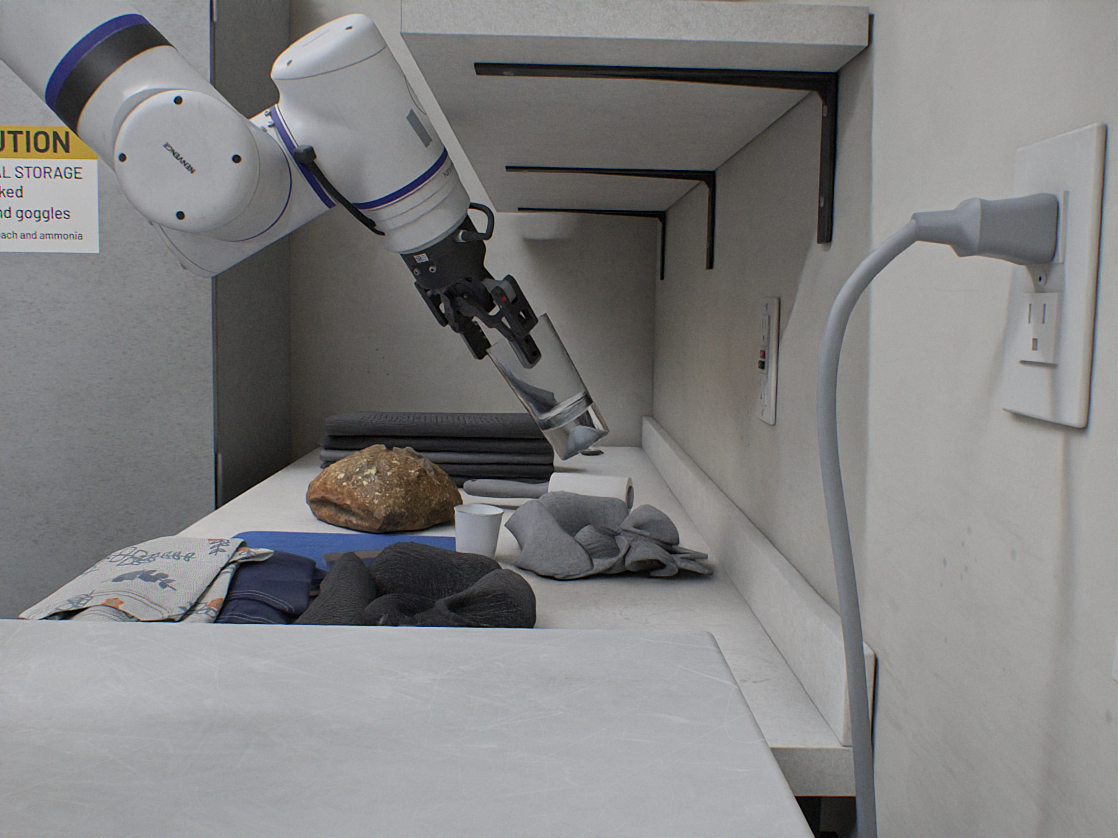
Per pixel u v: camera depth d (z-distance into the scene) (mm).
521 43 692
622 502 1203
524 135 1069
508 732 438
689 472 1365
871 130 679
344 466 1269
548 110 929
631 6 672
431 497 1249
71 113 761
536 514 1114
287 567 948
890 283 637
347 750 417
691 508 1341
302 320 2028
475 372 2045
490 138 1092
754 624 904
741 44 683
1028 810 441
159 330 1544
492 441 1536
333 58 865
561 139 1090
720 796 384
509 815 366
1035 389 433
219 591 864
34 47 745
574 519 1168
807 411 836
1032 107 450
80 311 1538
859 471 694
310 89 877
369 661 522
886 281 645
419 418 1604
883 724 634
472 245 1001
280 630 567
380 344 2036
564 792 385
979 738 494
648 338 2046
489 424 1536
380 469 1244
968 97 520
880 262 422
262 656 525
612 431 2063
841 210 747
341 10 1970
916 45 596
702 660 533
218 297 1565
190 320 1543
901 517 610
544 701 474
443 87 838
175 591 856
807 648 741
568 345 2044
